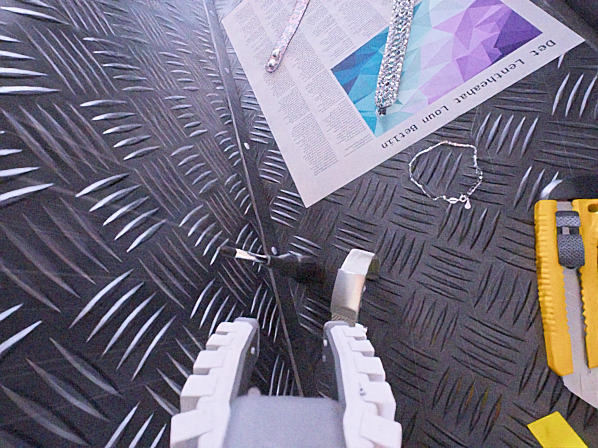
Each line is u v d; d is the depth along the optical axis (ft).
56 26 0.567
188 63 1.056
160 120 0.748
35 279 0.362
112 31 0.724
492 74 0.886
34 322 0.344
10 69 0.447
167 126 0.765
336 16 1.242
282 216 1.099
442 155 0.891
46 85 0.492
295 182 1.112
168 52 0.950
